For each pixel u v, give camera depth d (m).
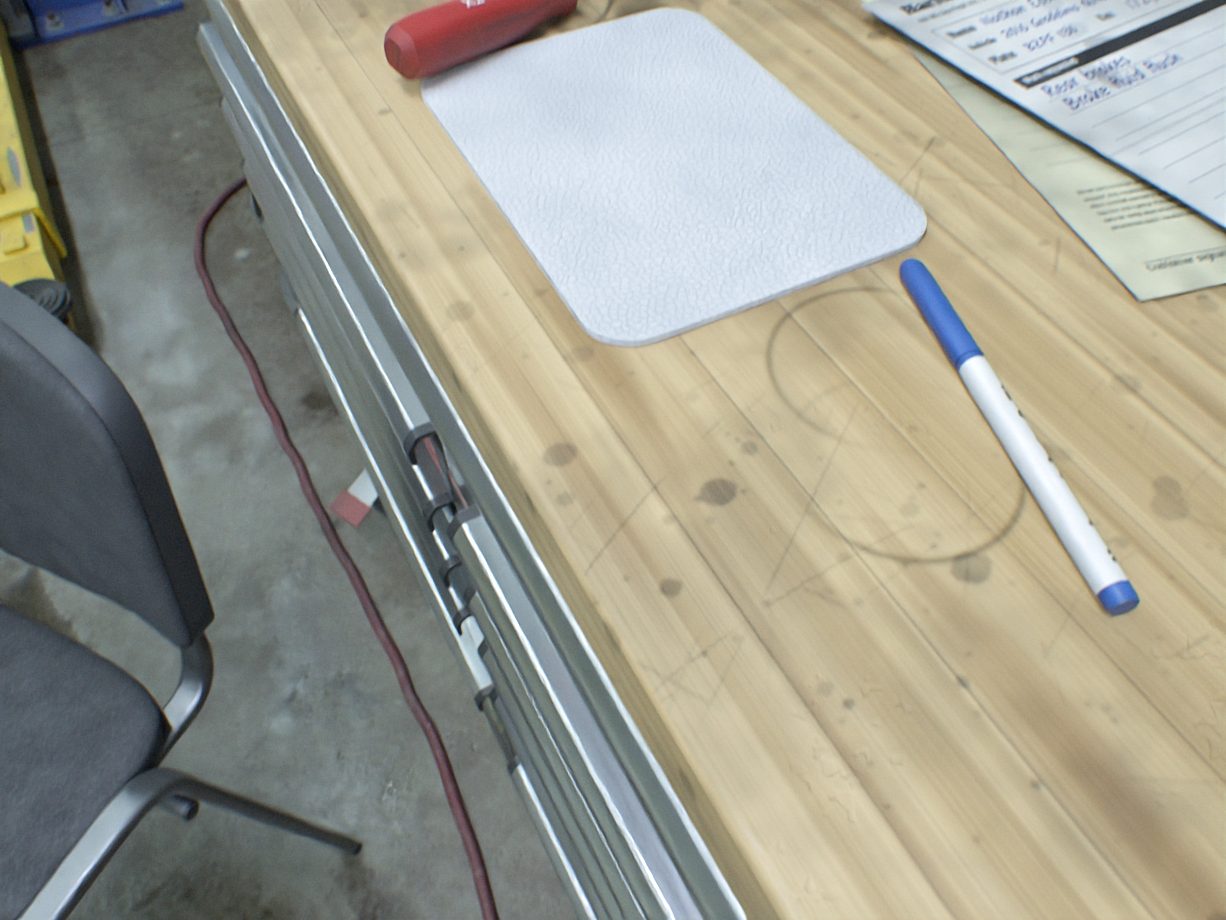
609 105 0.408
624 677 0.267
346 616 1.474
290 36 0.455
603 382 0.314
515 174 0.379
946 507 0.282
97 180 2.172
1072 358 0.318
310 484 1.614
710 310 0.330
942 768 0.234
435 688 1.398
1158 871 0.219
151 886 1.234
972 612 0.260
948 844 0.223
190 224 2.068
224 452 1.677
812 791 0.231
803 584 0.267
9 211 1.810
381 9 0.469
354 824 1.280
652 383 0.314
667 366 0.318
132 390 1.771
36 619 1.478
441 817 1.284
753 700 0.246
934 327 0.321
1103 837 0.223
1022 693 0.246
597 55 0.433
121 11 2.614
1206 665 0.250
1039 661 0.251
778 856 0.222
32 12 2.591
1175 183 0.365
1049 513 0.274
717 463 0.293
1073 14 0.447
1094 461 0.291
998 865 0.220
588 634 0.289
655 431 0.301
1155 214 0.361
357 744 1.348
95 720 0.865
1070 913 0.213
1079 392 0.309
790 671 0.251
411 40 0.398
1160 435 0.297
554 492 0.287
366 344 0.686
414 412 0.644
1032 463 0.281
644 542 0.276
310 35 0.455
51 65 2.485
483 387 0.314
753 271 0.342
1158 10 0.450
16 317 0.713
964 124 0.402
